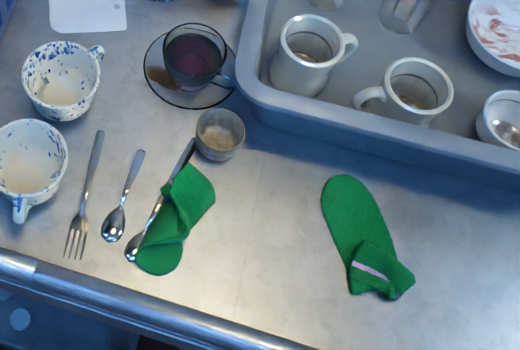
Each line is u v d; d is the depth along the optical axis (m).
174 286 0.940
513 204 0.987
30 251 0.970
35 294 0.964
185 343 0.923
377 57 1.114
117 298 0.911
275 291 0.933
